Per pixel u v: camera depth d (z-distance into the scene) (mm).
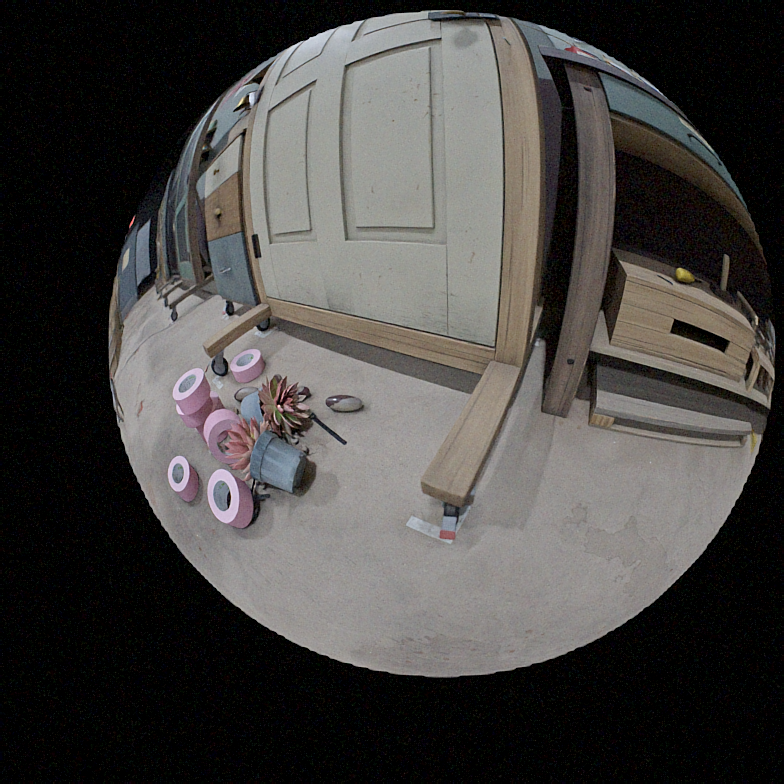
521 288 500
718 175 154
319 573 324
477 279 530
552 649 121
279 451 448
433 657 163
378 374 818
